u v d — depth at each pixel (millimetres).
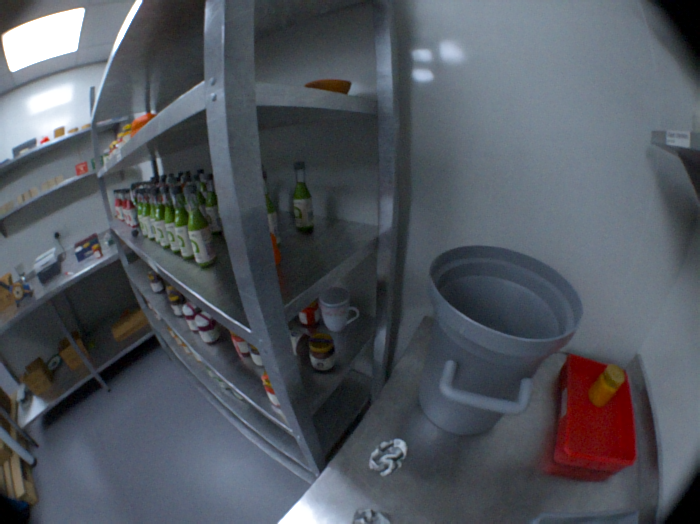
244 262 249
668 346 202
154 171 1222
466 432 347
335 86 419
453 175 495
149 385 1333
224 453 1011
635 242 288
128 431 970
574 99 272
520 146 387
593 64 203
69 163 1065
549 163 365
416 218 588
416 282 663
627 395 254
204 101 185
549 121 327
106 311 1623
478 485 262
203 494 769
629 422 203
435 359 353
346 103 368
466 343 272
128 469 746
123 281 1758
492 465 287
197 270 475
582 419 293
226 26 137
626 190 271
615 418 251
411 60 419
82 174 1080
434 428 378
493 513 209
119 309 1745
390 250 584
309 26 478
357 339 709
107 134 1288
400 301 718
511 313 406
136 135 320
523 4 219
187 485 791
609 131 251
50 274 909
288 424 474
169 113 228
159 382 1374
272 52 570
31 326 906
